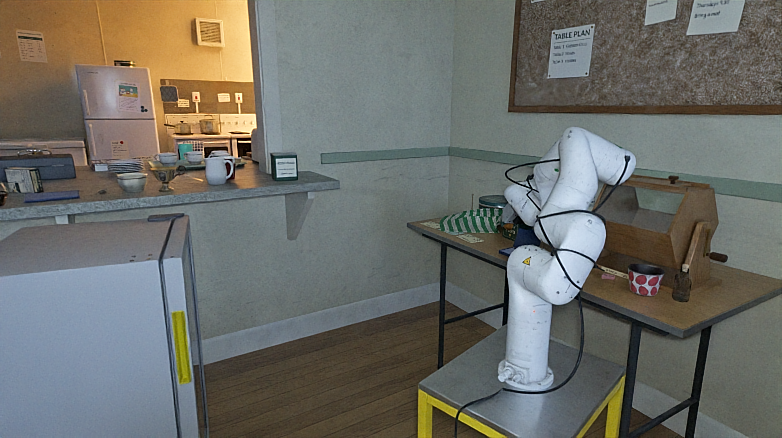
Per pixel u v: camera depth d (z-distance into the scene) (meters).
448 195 2.831
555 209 0.984
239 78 5.895
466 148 2.617
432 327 2.594
